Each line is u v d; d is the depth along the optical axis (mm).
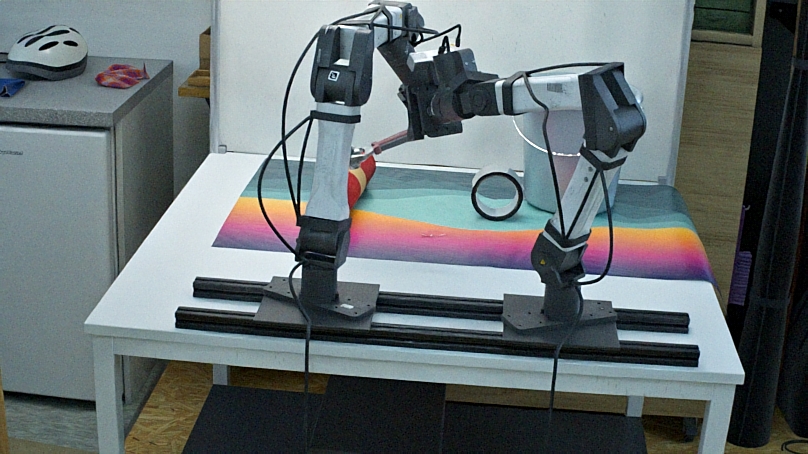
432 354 2111
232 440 3006
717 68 3166
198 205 2735
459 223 2708
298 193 2142
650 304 2346
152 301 2246
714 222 3305
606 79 2023
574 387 2124
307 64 3024
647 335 2215
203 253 2475
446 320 2238
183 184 3940
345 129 2120
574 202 2070
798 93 3224
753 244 3851
